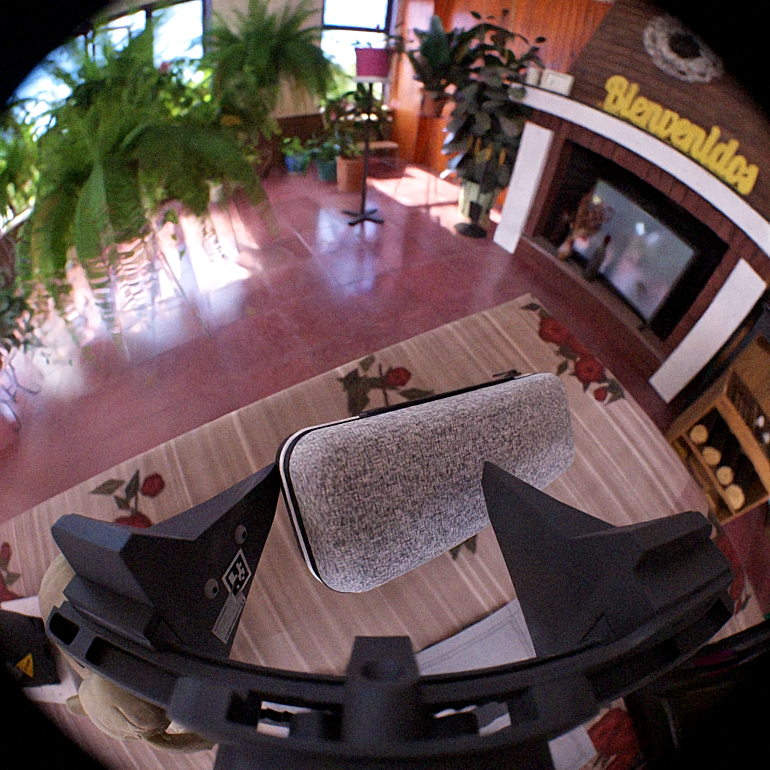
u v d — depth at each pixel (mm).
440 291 1558
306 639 148
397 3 1558
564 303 1631
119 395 1068
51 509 153
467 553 186
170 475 194
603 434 244
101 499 172
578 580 60
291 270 1580
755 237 550
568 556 66
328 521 95
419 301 1497
